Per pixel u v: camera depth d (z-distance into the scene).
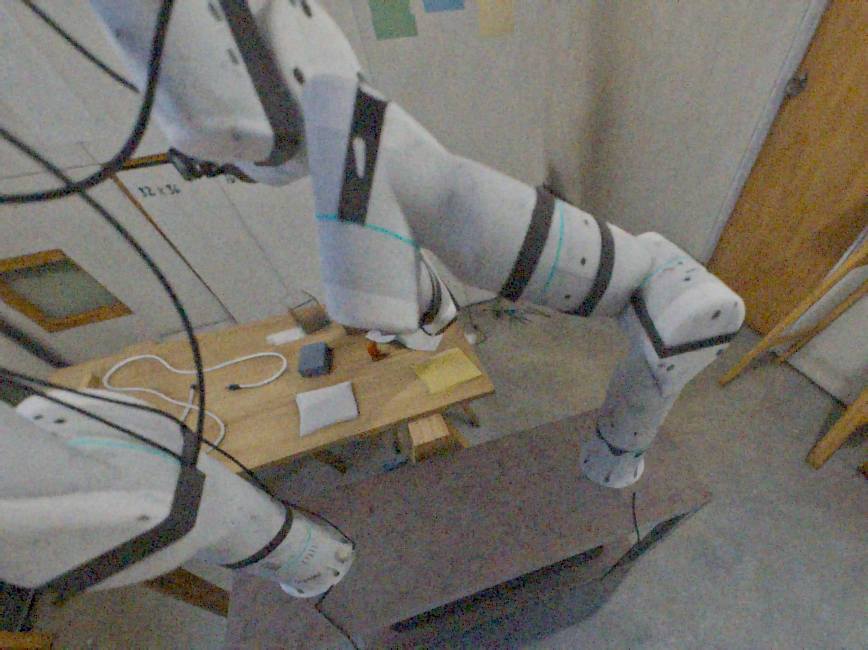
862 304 1.477
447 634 1.053
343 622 0.584
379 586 0.616
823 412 1.672
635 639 1.150
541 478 0.731
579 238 0.334
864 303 1.469
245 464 0.675
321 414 0.734
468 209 0.286
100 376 0.845
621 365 0.503
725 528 1.357
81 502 0.244
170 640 1.203
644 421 0.533
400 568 0.633
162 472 0.308
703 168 1.903
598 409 0.836
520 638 1.165
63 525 0.237
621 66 2.150
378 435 1.696
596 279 0.365
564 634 1.167
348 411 0.735
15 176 1.192
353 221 0.270
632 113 2.201
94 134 1.184
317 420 0.723
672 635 1.152
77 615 1.263
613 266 0.362
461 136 1.576
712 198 1.918
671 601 1.213
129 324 1.651
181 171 0.403
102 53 1.072
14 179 1.194
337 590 0.615
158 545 0.289
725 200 1.855
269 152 0.302
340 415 0.728
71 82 1.090
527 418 1.722
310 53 0.275
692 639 1.144
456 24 1.305
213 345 0.899
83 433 0.285
